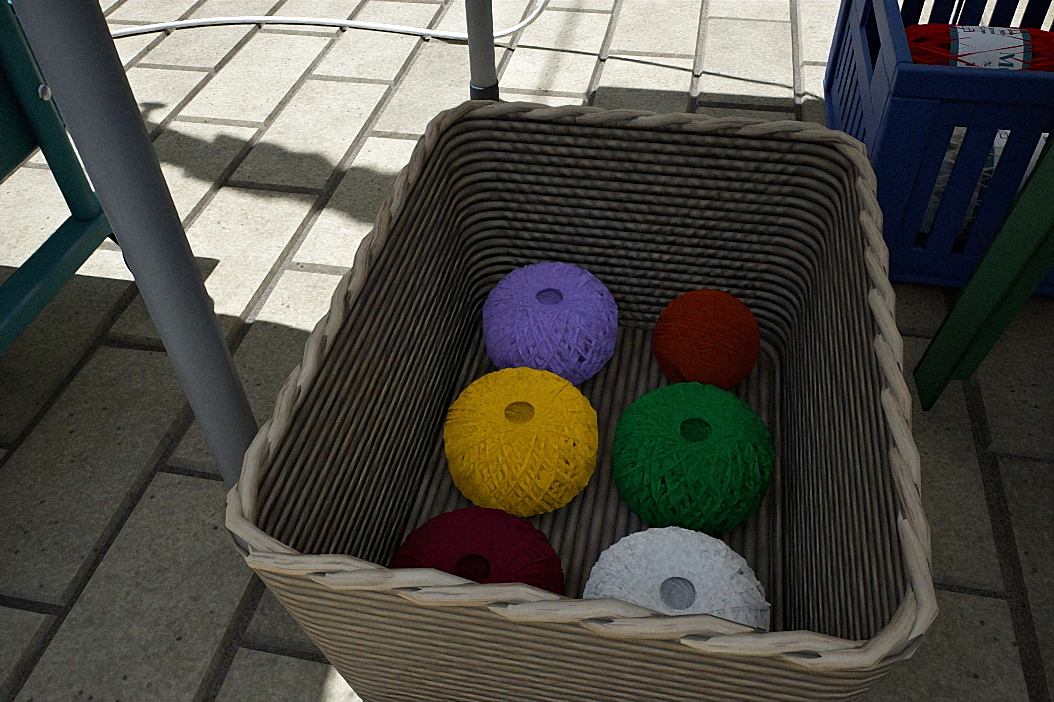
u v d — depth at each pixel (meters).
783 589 0.450
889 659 0.272
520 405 0.486
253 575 0.480
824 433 0.435
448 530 0.415
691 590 0.401
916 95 0.528
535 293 0.545
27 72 0.507
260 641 0.455
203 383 0.383
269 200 0.742
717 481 0.438
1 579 0.484
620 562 0.402
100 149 0.301
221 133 0.826
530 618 0.287
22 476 0.535
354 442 0.418
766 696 0.304
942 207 0.581
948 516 0.493
